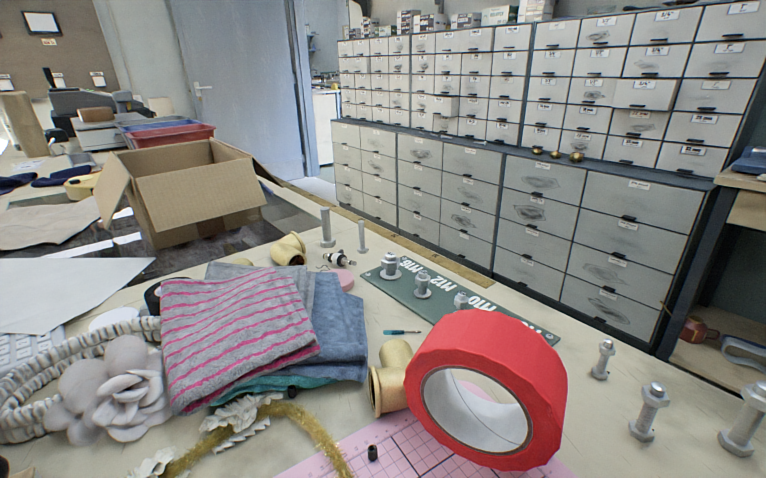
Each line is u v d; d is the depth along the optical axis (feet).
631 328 5.099
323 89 14.151
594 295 5.377
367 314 1.554
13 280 1.887
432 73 6.987
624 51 4.560
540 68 5.405
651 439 1.006
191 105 11.770
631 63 4.540
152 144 3.578
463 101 6.628
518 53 5.594
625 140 4.823
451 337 0.882
